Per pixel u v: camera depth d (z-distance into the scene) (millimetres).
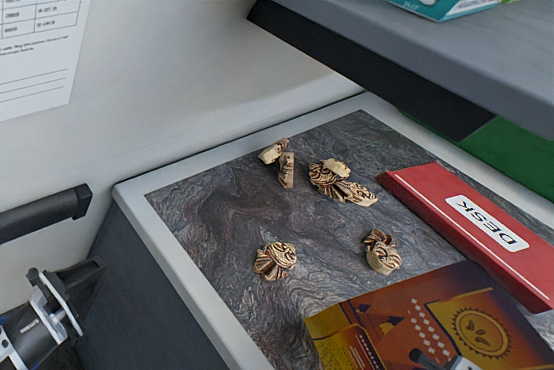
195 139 710
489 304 335
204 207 653
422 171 709
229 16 468
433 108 328
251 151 767
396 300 406
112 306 862
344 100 920
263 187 694
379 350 409
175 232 612
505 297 328
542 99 214
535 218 674
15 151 479
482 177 747
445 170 715
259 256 579
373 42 282
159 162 715
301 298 541
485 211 645
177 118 612
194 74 534
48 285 396
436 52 250
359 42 290
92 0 354
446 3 275
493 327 329
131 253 717
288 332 505
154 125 595
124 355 861
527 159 716
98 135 541
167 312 643
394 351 393
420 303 385
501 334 323
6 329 389
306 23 411
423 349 370
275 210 656
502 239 604
